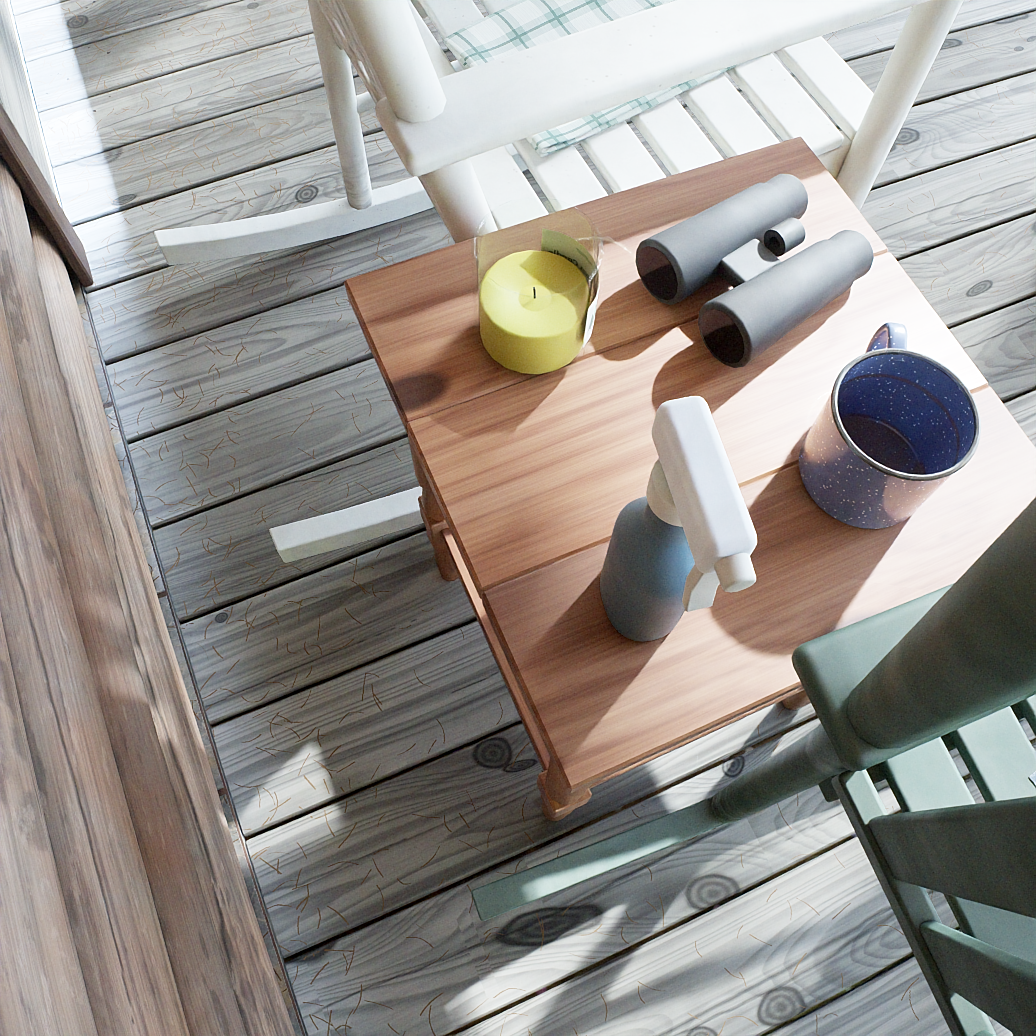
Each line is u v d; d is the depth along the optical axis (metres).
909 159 1.490
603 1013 0.961
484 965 0.978
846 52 1.597
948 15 0.757
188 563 1.163
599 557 0.586
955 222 1.435
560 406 0.632
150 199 1.417
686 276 0.633
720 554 0.380
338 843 1.027
